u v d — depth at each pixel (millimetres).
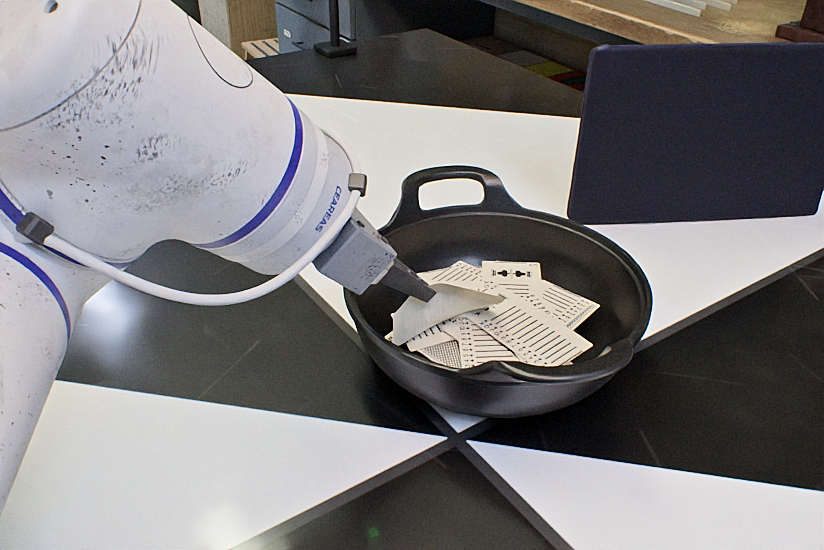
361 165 972
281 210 399
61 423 576
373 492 526
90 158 327
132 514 507
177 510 510
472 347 607
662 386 624
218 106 351
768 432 582
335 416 588
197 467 542
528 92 1213
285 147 389
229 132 358
